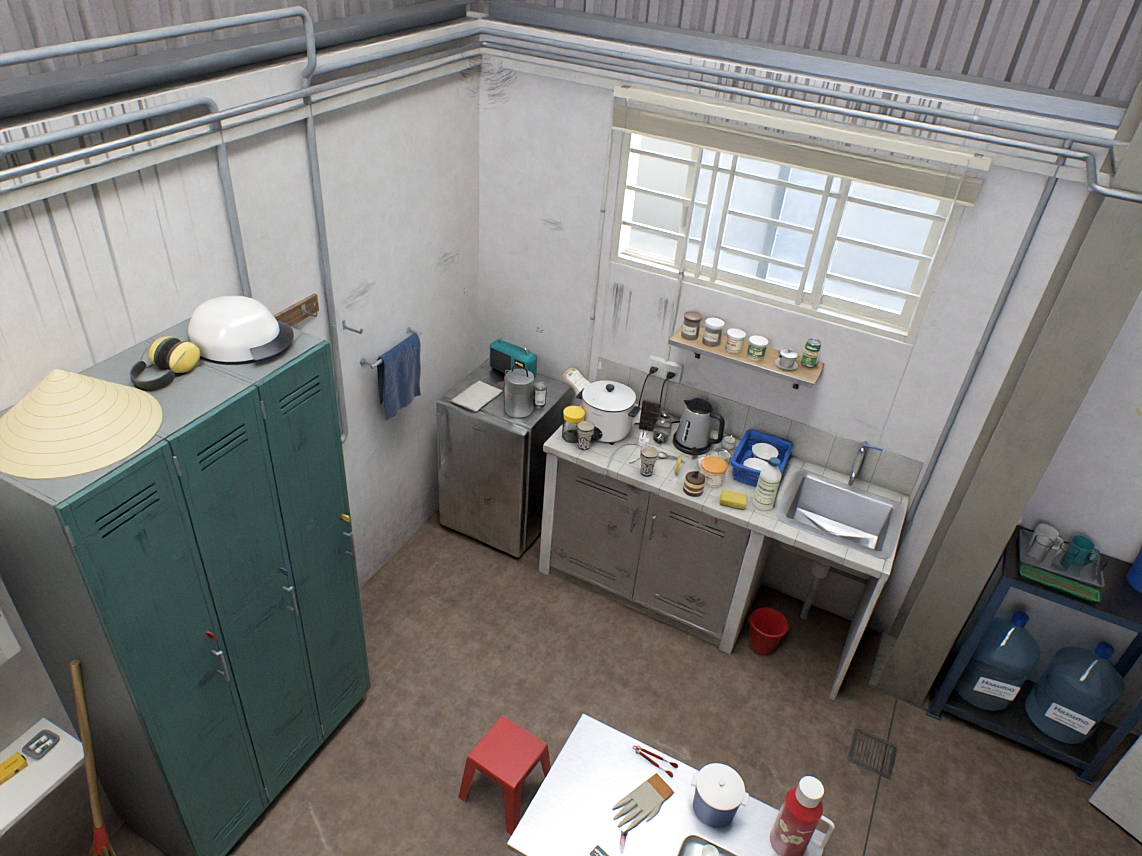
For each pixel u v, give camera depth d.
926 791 3.341
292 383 2.384
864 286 3.215
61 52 1.867
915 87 2.837
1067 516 3.279
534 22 3.362
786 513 3.408
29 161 1.950
